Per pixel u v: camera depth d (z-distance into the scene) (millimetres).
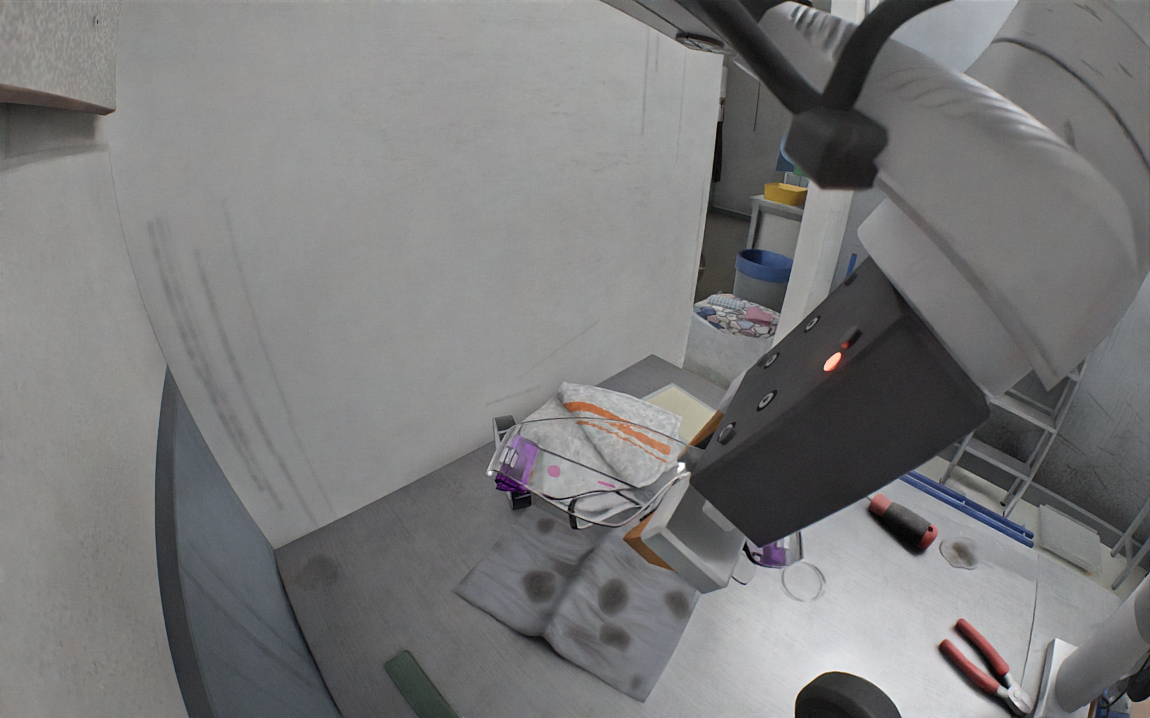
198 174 251
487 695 289
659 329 861
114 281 185
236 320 319
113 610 69
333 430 433
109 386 146
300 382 387
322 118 311
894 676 275
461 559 414
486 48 390
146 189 220
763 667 311
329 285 378
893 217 83
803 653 318
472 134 425
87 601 55
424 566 401
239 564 258
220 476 327
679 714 278
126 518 117
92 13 67
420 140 387
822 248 1598
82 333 124
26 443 53
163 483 181
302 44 268
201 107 230
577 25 452
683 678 309
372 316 424
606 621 360
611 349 766
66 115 94
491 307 539
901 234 80
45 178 82
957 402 69
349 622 330
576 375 721
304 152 312
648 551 140
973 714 202
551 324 631
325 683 269
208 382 313
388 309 436
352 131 336
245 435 355
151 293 250
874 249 86
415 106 368
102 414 128
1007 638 263
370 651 308
